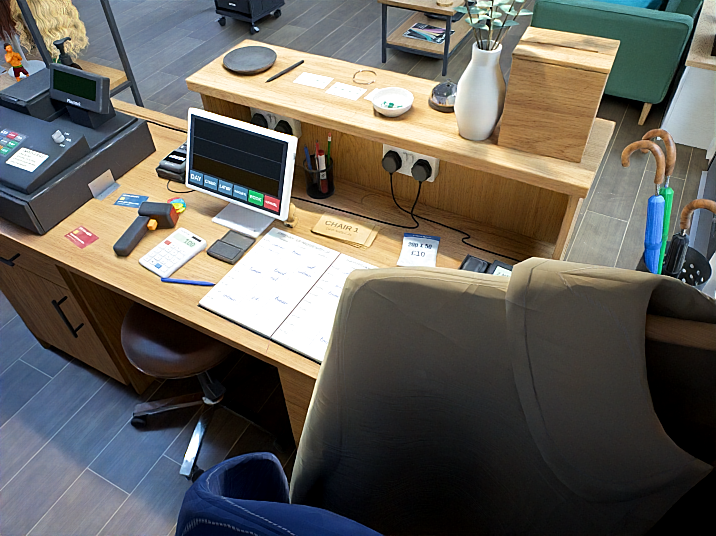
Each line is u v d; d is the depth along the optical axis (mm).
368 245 1429
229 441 1895
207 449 1878
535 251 1407
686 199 2699
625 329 275
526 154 1151
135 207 1573
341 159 1591
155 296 1339
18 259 1645
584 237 2536
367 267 1366
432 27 3758
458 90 1137
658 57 2836
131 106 1952
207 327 1269
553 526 400
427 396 389
